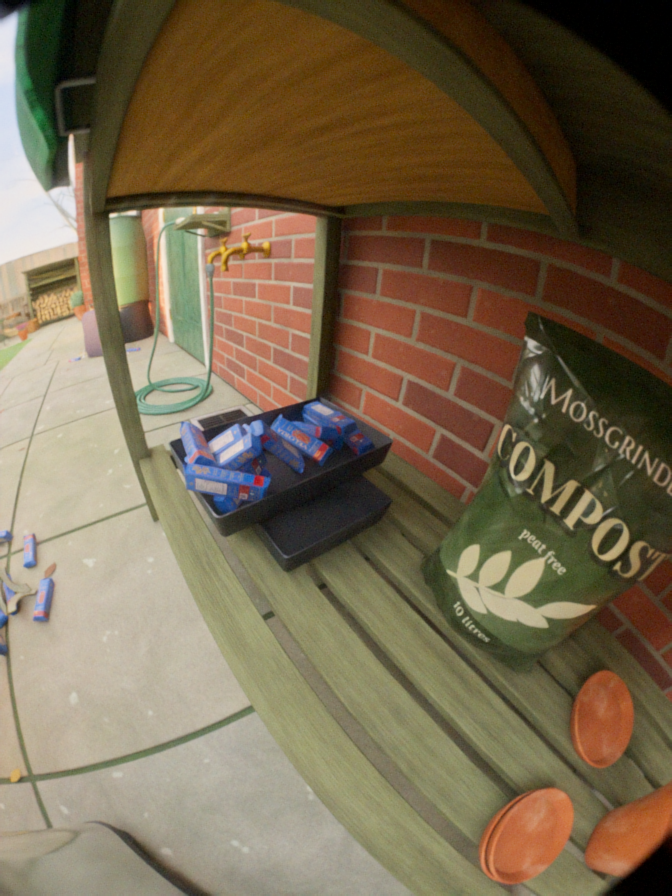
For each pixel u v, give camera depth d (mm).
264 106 109
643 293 141
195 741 356
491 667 282
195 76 63
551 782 123
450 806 150
